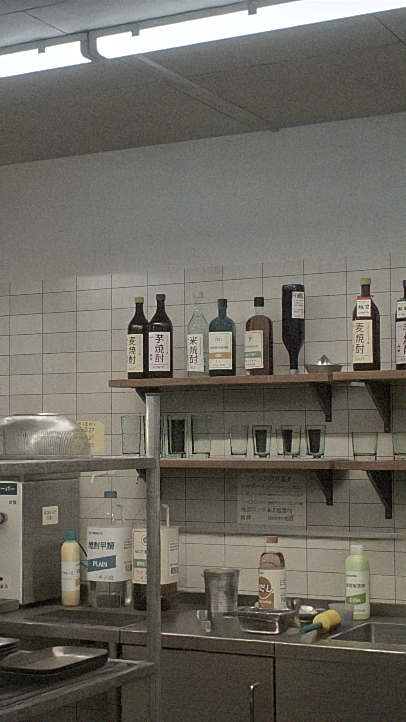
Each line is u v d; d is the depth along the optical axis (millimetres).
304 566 3994
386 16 3014
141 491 4294
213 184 4223
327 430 3980
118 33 3066
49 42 3164
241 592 4095
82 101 3765
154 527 2408
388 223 3919
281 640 3398
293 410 4040
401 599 3836
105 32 3084
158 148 4333
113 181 4414
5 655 2402
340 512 3945
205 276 4219
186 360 4237
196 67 3423
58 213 4519
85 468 2188
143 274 4335
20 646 4500
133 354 4184
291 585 4012
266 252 4115
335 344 3983
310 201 4050
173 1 2900
